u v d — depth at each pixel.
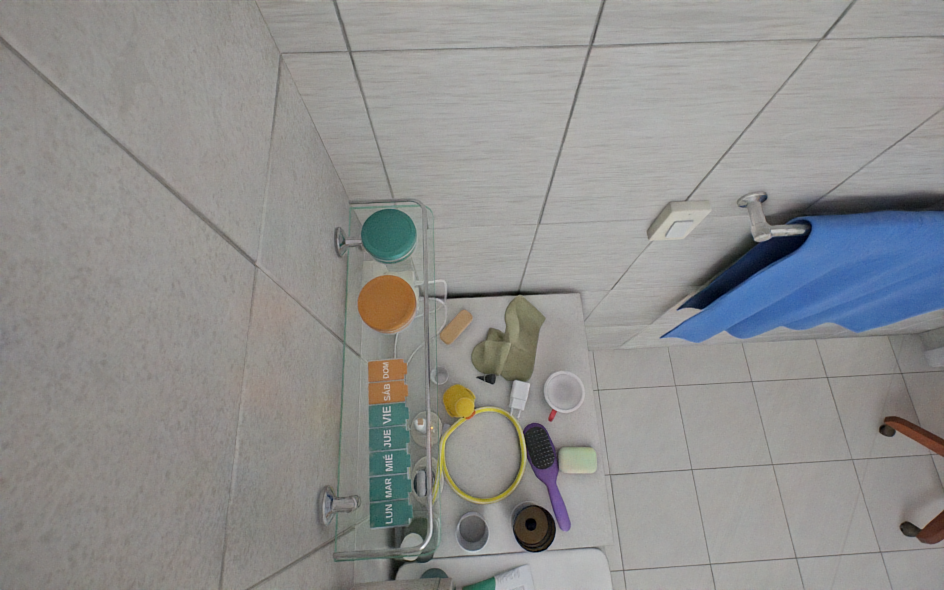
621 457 1.879
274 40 0.464
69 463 0.204
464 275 1.096
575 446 1.071
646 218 0.875
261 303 0.405
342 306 0.675
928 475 1.880
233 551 0.339
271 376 0.419
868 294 1.155
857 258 0.913
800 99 0.590
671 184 0.765
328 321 0.602
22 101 0.191
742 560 1.763
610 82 0.544
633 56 0.510
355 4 0.433
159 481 0.262
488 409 1.085
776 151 0.694
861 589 1.738
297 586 0.458
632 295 1.315
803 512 1.824
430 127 0.600
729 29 0.483
